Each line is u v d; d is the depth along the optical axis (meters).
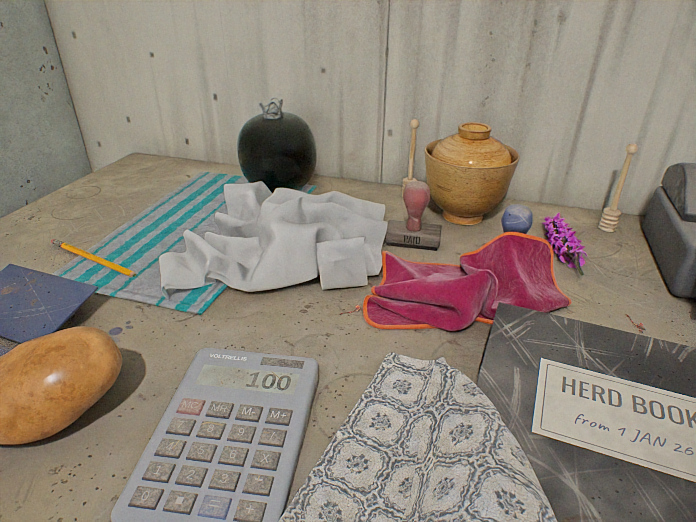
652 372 0.370
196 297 0.491
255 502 0.294
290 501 0.312
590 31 0.581
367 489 0.315
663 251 0.538
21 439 0.322
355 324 0.462
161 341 0.439
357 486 0.317
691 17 0.547
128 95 0.804
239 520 0.287
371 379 0.402
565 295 0.492
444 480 0.284
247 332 0.450
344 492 0.313
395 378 0.398
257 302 0.489
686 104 0.590
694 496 0.285
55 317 0.434
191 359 0.420
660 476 0.296
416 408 0.371
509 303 0.461
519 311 0.432
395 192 0.720
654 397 0.348
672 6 0.547
